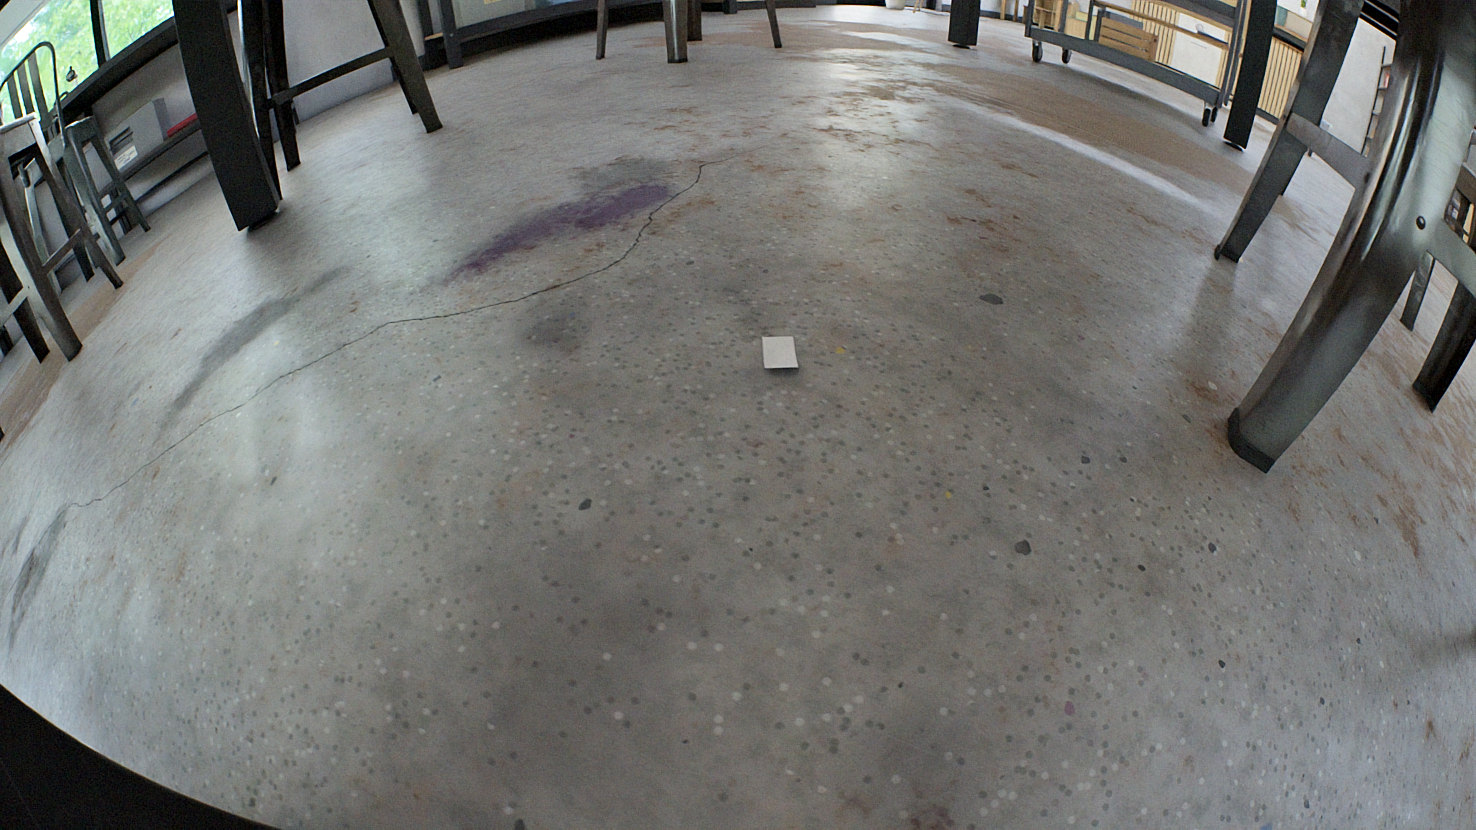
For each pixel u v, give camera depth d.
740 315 0.376
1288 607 0.192
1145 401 0.309
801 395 0.318
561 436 0.300
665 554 0.247
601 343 0.358
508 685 0.200
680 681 0.205
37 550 0.196
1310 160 1.694
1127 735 0.170
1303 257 0.540
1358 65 2.317
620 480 0.277
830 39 1.601
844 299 0.388
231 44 0.466
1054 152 0.698
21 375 0.530
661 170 0.591
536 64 1.518
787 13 2.726
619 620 0.224
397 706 0.188
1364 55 2.145
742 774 0.178
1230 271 0.461
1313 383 0.212
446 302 0.410
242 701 0.173
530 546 0.250
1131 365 0.336
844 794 0.170
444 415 0.315
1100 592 0.220
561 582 0.236
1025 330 0.362
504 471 0.283
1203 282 0.434
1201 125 1.295
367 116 1.360
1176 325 0.374
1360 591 0.183
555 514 0.263
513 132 0.802
